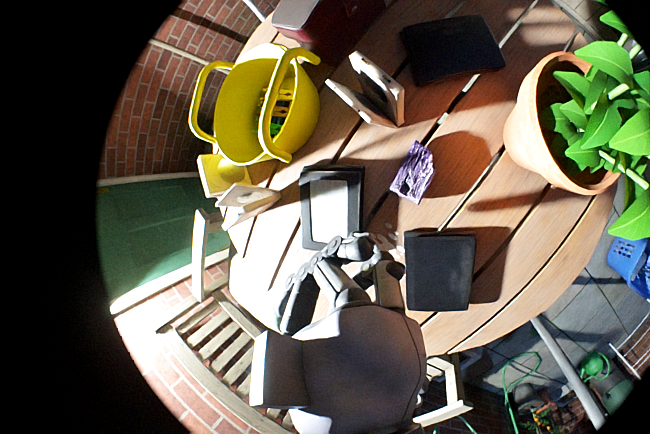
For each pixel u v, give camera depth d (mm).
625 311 814
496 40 159
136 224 491
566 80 69
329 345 63
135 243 445
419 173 191
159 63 400
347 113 208
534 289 214
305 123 185
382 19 174
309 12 104
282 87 208
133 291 322
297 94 145
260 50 142
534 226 199
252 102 204
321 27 126
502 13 146
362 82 164
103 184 346
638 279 664
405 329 79
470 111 187
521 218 200
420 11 164
